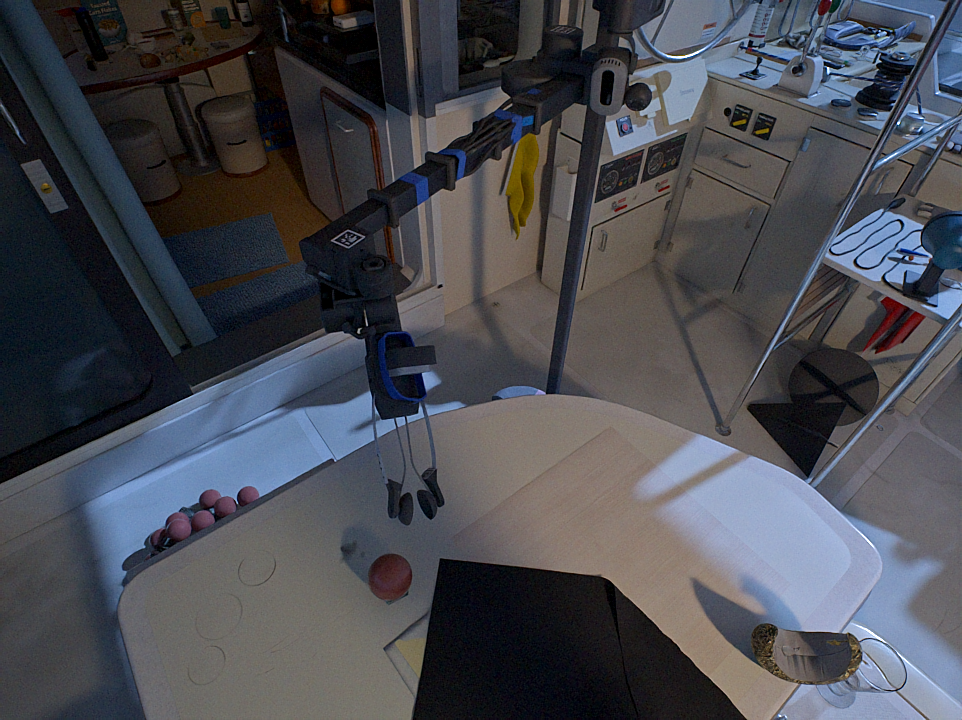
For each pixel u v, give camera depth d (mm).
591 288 2495
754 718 735
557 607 842
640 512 959
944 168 1590
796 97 1870
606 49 909
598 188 2066
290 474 1841
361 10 1934
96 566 1605
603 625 823
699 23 1951
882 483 1811
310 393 2100
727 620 828
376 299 659
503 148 900
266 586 866
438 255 2104
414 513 959
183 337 2084
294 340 2002
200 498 1703
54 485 1642
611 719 720
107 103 3178
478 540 923
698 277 2546
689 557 900
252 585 867
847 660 701
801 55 1832
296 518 951
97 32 2980
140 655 790
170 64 2774
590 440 1071
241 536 926
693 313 2436
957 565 1604
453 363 2213
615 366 2202
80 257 1332
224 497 1682
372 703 750
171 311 1879
